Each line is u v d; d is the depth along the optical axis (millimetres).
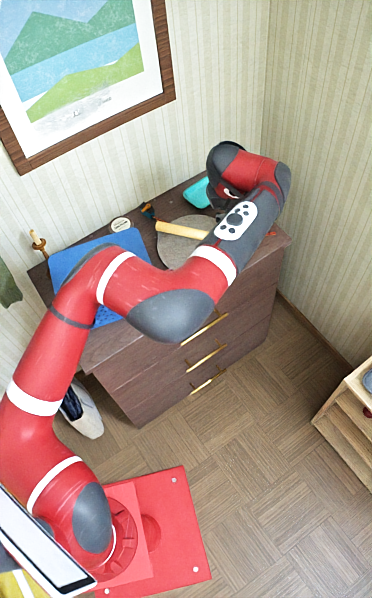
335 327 1699
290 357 1856
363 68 893
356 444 1436
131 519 977
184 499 1580
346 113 1021
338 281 1498
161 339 664
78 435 1752
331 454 1629
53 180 1043
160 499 1586
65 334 707
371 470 1539
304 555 1450
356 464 1557
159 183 1288
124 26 834
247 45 1075
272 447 1666
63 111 904
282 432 1693
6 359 1463
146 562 933
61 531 664
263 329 1687
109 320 1093
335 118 1064
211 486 1609
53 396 735
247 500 1570
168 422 1754
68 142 962
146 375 1311
